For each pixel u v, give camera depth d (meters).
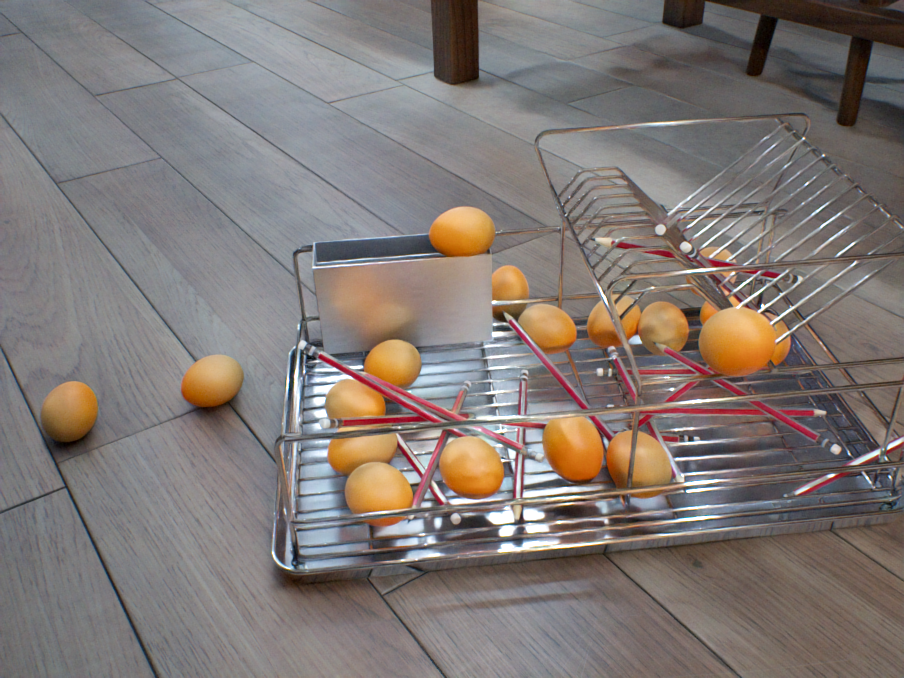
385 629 0.605
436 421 0.717
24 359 0.889
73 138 1.396
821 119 1.368
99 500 0.717
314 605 0.623
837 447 0.678
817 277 0.977
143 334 0.921
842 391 0.602
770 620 0.602
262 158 1.306
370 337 0.798
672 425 0.772
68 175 1.273
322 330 0.788
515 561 0.649
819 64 1.592
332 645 0.595
